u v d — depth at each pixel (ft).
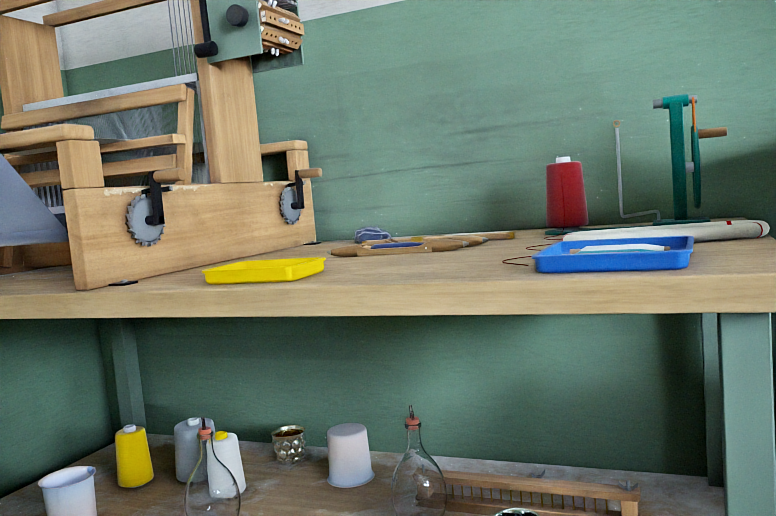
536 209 5.048
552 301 2.477
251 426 6.313
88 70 6.545
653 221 4.311
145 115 4.551
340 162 5.625
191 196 4.238
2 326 5.930
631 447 4.993
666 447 4.897
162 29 6.152
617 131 4.001
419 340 5.546
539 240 4.079
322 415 5.997
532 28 4.899
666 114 4.628
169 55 6.157
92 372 6.813
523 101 4.987
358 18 5.407
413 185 5.401
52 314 3.477
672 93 4.597
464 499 4.479
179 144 4.419
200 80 4.496
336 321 5.825
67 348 6.548
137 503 5.026
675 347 4.789
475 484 4.387
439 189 5.321
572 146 4.892
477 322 5.334
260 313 2.980
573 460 5.173
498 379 5.325
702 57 4.501
